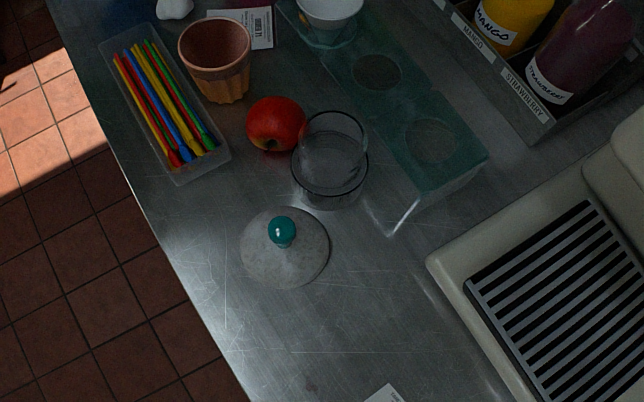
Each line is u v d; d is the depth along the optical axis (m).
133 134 0.559
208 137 0.535
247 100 0.580
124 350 1.316
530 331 0.455
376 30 0.625
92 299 1.360
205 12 0.625
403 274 0.516
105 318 1.344
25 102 1.574
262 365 0.479
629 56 0.479
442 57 0.615
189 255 0.513
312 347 0.487
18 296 1.348
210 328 0.489
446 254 0.483
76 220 1.438
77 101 1.580
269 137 0.511
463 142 0.573
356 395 0.472
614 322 0.440
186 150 0.529
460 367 0.485
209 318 0.492
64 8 0.623
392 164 0.559
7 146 1.513
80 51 0.598
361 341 0.491
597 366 0.425
